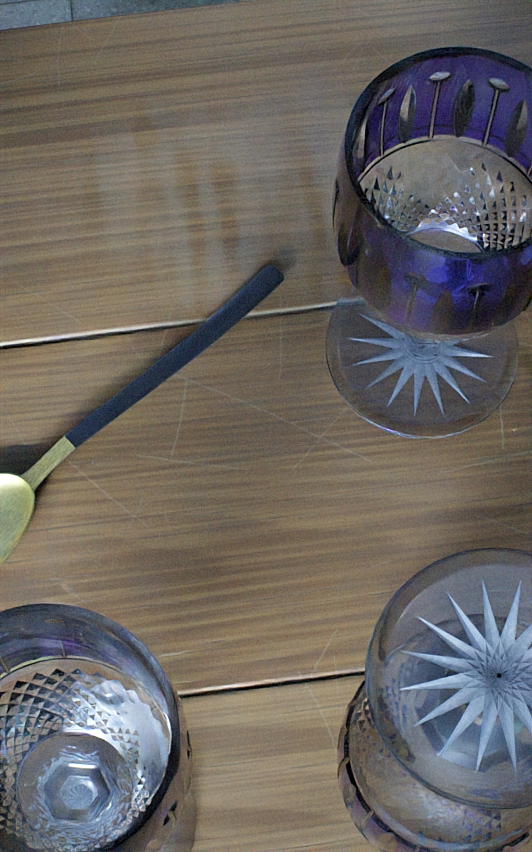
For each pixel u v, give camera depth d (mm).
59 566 775
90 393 801
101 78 853
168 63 856
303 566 776
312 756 749
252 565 776
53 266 821
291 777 746
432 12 867
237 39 861
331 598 772
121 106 848
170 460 791
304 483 788
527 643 582
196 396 801
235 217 830
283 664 762
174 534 780
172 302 815
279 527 782
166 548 778
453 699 576
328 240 826
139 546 778
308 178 836
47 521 781
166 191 834
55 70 854
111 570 775
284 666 762
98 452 792
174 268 821
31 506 774
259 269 821
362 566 776
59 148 841
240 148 841
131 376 804
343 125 846
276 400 801
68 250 823
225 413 798
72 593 771
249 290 809
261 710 755
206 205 831
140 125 845
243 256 823
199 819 740
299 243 826
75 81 852
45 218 829
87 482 787
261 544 779
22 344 810
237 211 831
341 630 767
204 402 800
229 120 846
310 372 805
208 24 863
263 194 834
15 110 847
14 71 854
